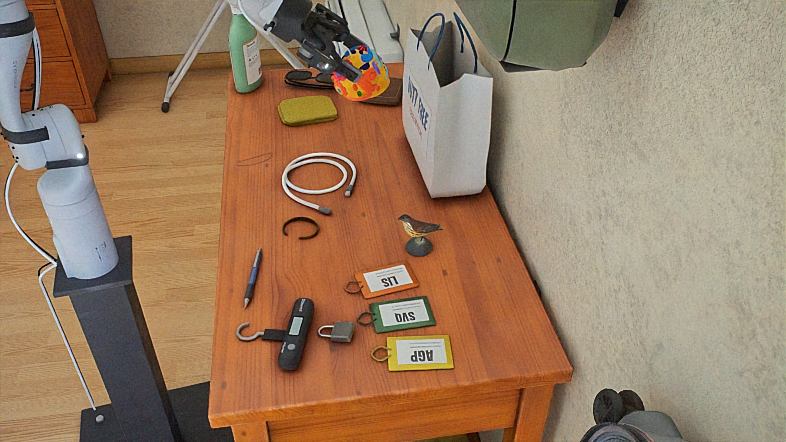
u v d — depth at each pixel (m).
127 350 1.420
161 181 2.682
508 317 1.048
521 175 1.176
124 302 1.344
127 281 1.292
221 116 3.084
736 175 0.597
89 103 2.978
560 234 1.022
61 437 1.776
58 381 1.917
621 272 0.834
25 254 2.338
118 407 1.511
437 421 1.042
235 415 0.911
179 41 3.354
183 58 3.223
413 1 2.007
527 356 0.987
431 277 1.117
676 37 0.669
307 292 1.088
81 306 1.319
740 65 0.579
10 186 2.650
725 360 0.639
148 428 1.580
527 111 1.116
